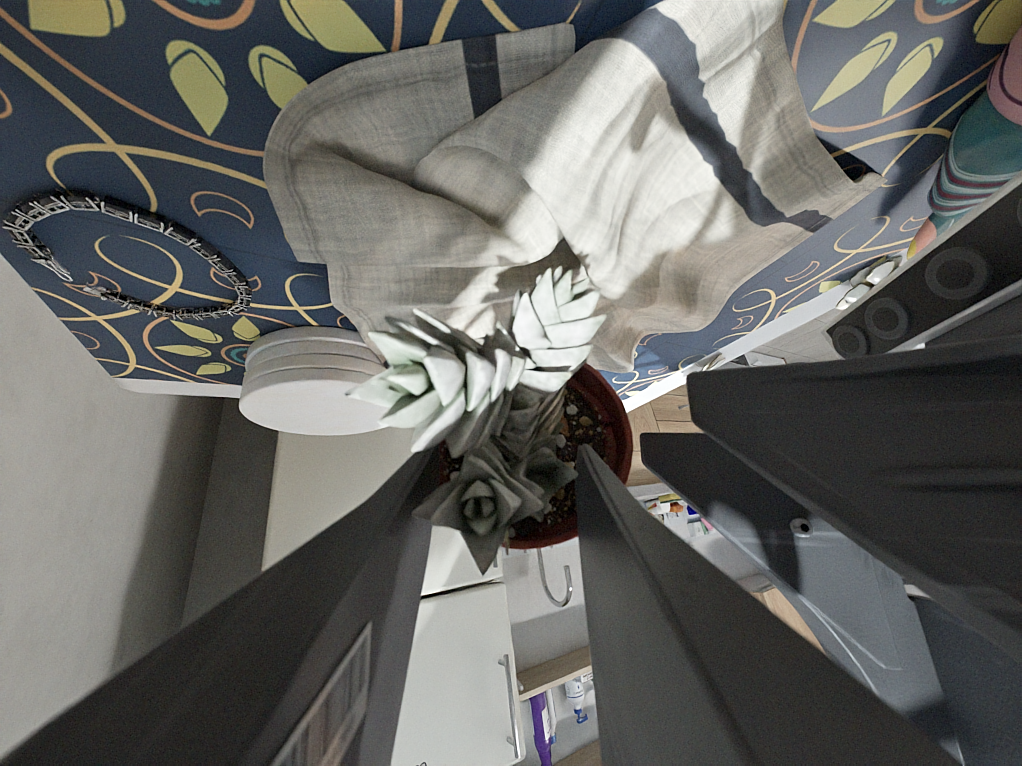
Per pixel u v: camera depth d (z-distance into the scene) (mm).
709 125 140
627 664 56
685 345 324
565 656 1531
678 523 2248
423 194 135
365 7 96
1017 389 66
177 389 264
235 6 93
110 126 112
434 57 107
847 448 68
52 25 90
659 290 183
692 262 208
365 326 203
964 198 157
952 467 63
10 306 373
